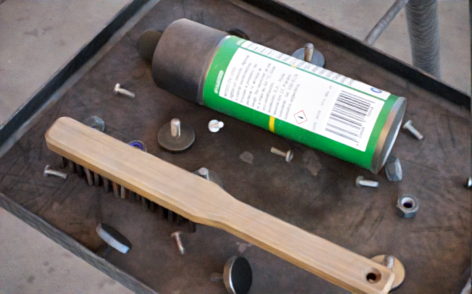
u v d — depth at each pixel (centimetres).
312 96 75.9
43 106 82.6
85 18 143.9
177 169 74.2
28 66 138.3
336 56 86.5
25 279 118.1
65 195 77.6
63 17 144.0
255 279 73.3
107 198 77.4
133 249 74.7
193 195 72.8
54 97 83.3
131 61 85.9
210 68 78.0
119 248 72.4
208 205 72.3
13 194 77.6
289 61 77.9
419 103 83.5
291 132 77.4
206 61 78.1
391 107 75.0
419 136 80.8
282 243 70.5
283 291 72.7
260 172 79.1
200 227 76.0
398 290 72.8
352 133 75.0
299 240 70.6
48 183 78.2
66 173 78.8
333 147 76.4
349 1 146.5
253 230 71.1
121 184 74.7
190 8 89.8
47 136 76.1
